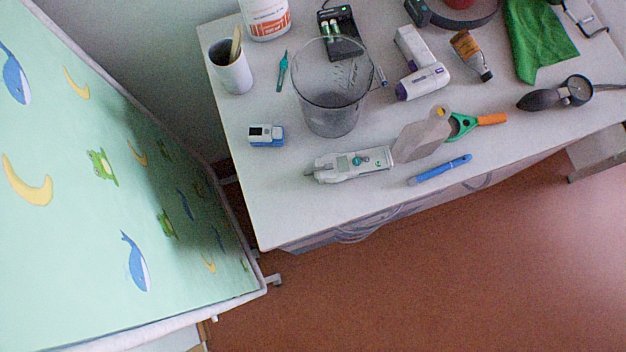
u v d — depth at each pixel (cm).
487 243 145.4
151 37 72.5
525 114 64.8
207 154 140.3
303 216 60.3
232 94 66.2
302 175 62.1
